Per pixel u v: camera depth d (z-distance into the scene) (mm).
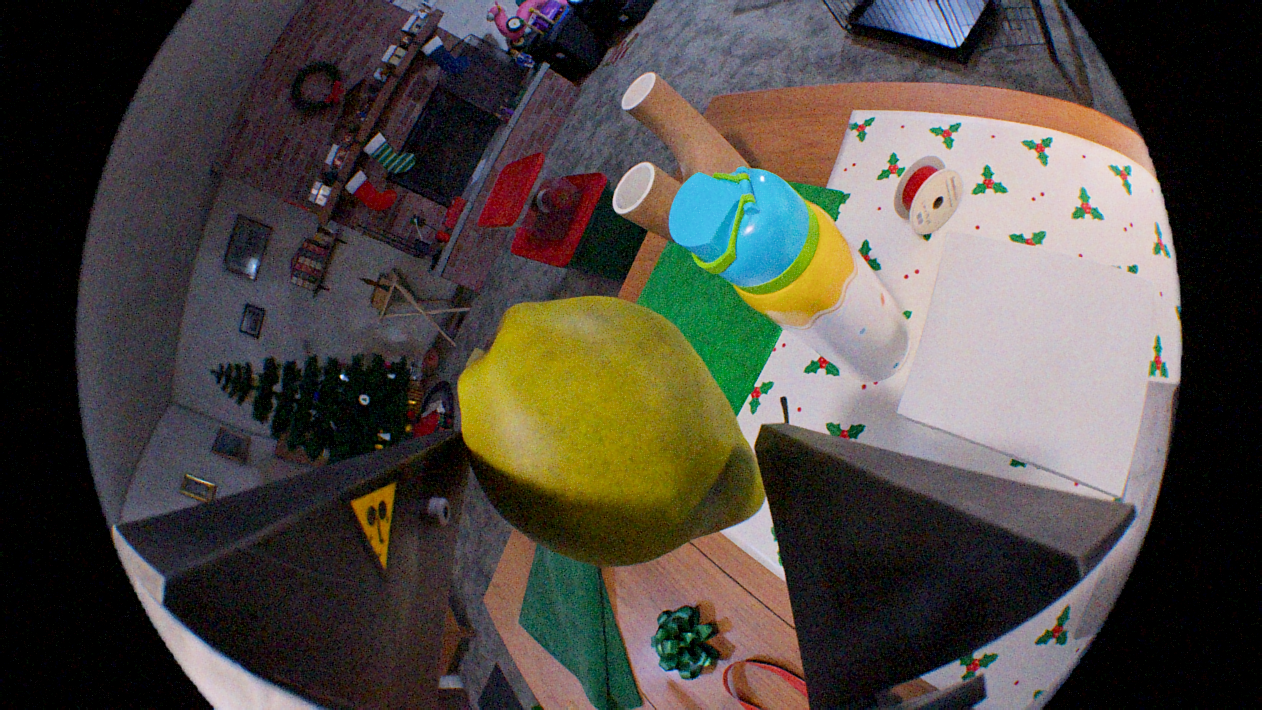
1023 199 284
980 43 954
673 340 109
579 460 87
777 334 456
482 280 3367
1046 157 264
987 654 200
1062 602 167
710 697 361
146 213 1254
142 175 1028
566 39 2997
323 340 3345
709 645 389
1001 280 242
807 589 79
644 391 95
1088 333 181
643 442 91
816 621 72
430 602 76
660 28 2683
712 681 368
